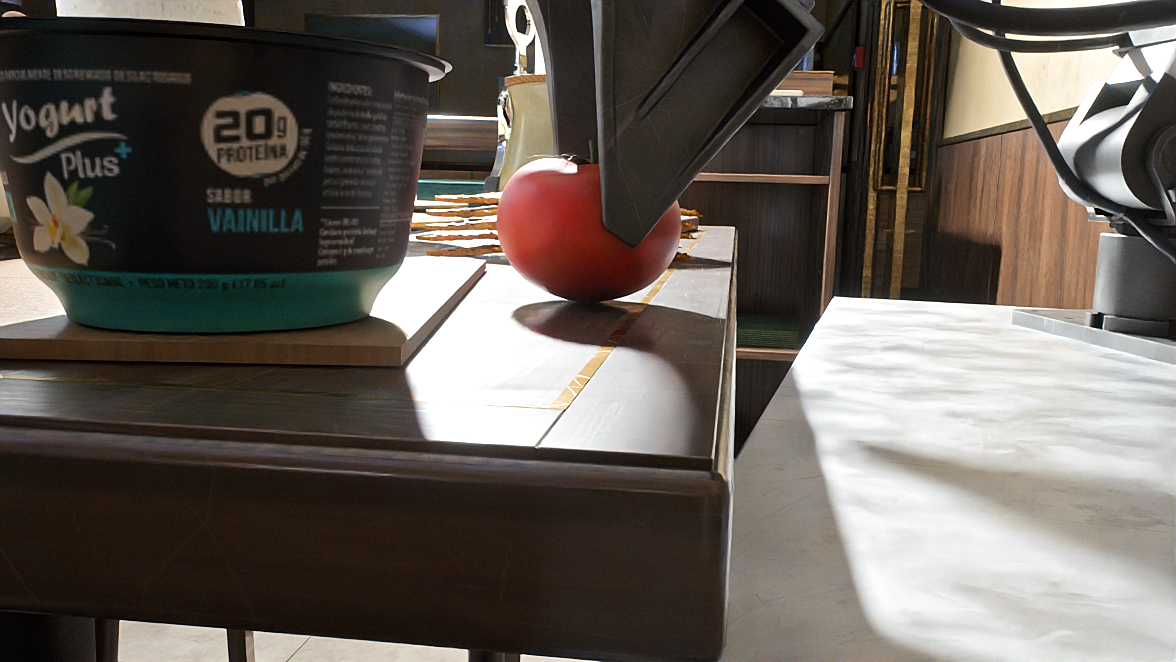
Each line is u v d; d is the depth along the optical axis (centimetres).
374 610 15.2
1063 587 24.0
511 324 27.5
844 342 61.6
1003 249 190.0
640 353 23.3
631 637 14.7
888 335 65.2
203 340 20.8
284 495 15.2
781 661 19.8
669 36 29.3
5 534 15.9
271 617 15.5
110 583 15.8
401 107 22.3
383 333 22.3
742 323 213.8
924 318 74.5
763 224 237.5
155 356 20.5
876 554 25.7
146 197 19.8
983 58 219.8
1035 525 28.4
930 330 68.1
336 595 15.3
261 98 19.8
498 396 18.2
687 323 28.7
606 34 28.3
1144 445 38.0
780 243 237.5
